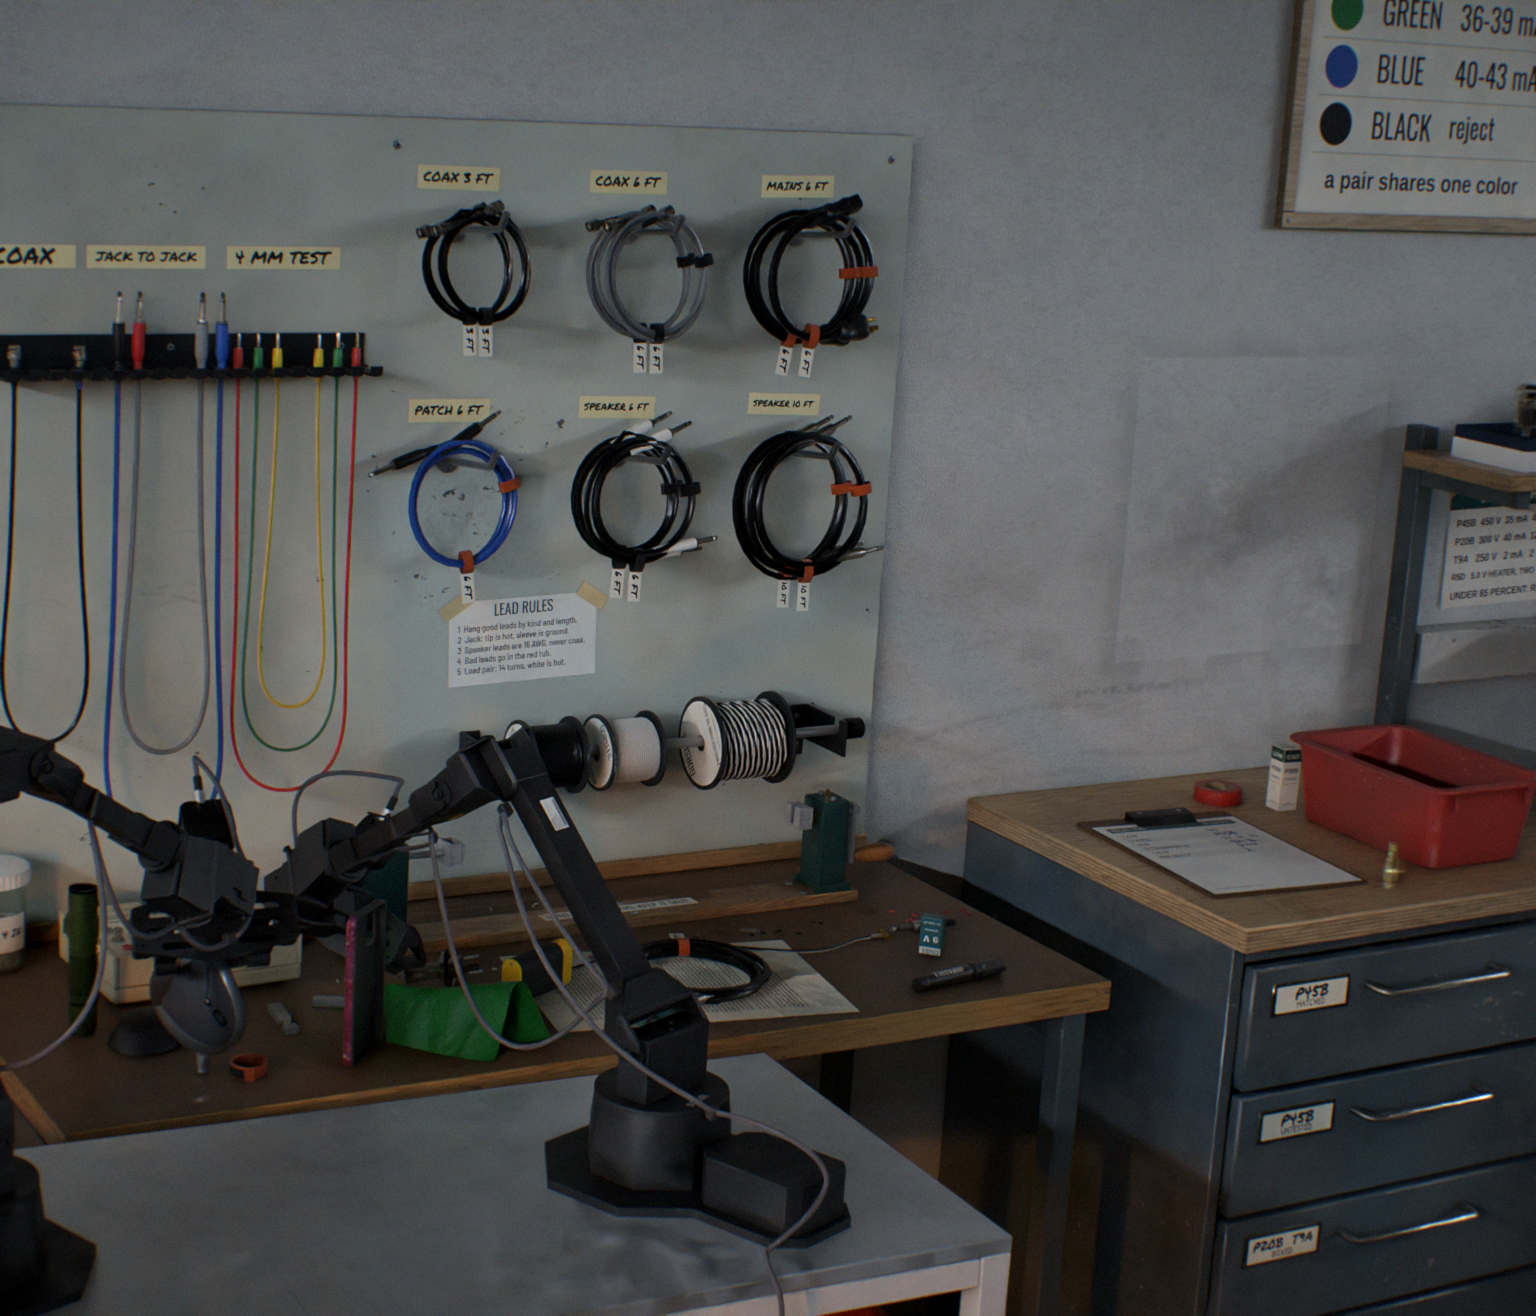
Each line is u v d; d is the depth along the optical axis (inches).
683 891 134.71
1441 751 146.74
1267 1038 130.47
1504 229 156.75
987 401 142.33
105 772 119.87
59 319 116.42
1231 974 129.40
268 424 122.13
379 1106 106.06
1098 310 144.60
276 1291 90.52
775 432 135.29
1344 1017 132.74
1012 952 129.04
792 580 137.65
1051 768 149.71
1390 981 133.78
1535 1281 144.24
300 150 120.10
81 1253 91.38
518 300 123.37
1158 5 142.27
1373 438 156.16
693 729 134.08
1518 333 160.03
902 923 132.13
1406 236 154.12
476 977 121.19
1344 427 154.89
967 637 144.98
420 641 128.17
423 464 124.66
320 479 123.93
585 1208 98.39
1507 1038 138.92
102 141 115.67
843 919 132.15
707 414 133.16
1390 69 150.31
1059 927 140.64
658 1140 99.02
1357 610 158.41
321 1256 93.25
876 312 136.68
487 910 130.04
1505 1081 139.56
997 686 146.67
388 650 127.46
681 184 129.75
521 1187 99.75
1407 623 157.89
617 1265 94.12
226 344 117.88
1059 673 148.56
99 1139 101.26
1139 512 148.89
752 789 139.18
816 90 133.34
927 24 135.63
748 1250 95.93
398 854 122.32
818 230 134.00
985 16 137.19
